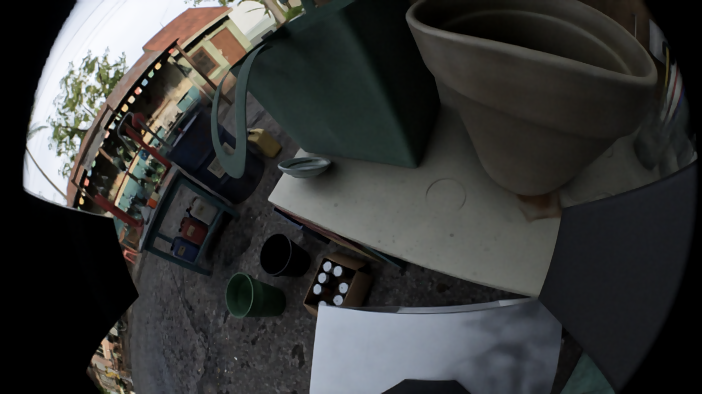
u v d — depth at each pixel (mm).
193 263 1504
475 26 195
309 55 201
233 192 1776
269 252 1197
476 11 183
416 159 300
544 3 121
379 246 274
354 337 322
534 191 192
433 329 281
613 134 56
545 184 164
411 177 310
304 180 406
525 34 177
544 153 117
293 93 284
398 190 308
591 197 164
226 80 5968
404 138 262
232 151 1663
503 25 185
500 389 163
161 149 4293
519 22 169
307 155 445
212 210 1654
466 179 271
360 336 320
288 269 1056
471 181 266
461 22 191
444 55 108
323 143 378
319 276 1028
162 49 3685
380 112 241
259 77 272
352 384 264
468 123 179
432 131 340
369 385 255
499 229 217
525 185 186
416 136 286
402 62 223
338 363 299
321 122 316
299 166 401
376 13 169
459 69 106
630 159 134
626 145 145
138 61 3737
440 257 233
